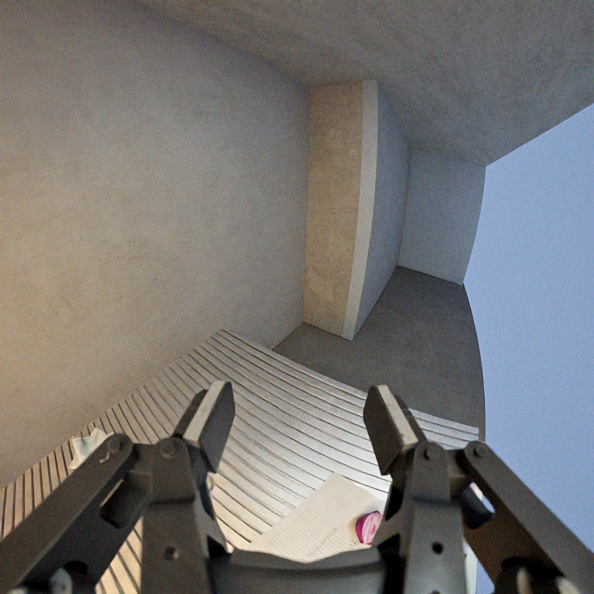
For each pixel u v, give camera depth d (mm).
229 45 536
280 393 608
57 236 384
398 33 399
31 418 302
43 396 367
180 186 804
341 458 420
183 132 676
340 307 2041
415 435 56
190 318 1110
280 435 482
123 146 481
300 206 1697
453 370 1671
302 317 2358
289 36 519
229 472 370
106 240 583
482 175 2311
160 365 979
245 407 554
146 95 431
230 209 1122
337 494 331
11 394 246
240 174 1079
